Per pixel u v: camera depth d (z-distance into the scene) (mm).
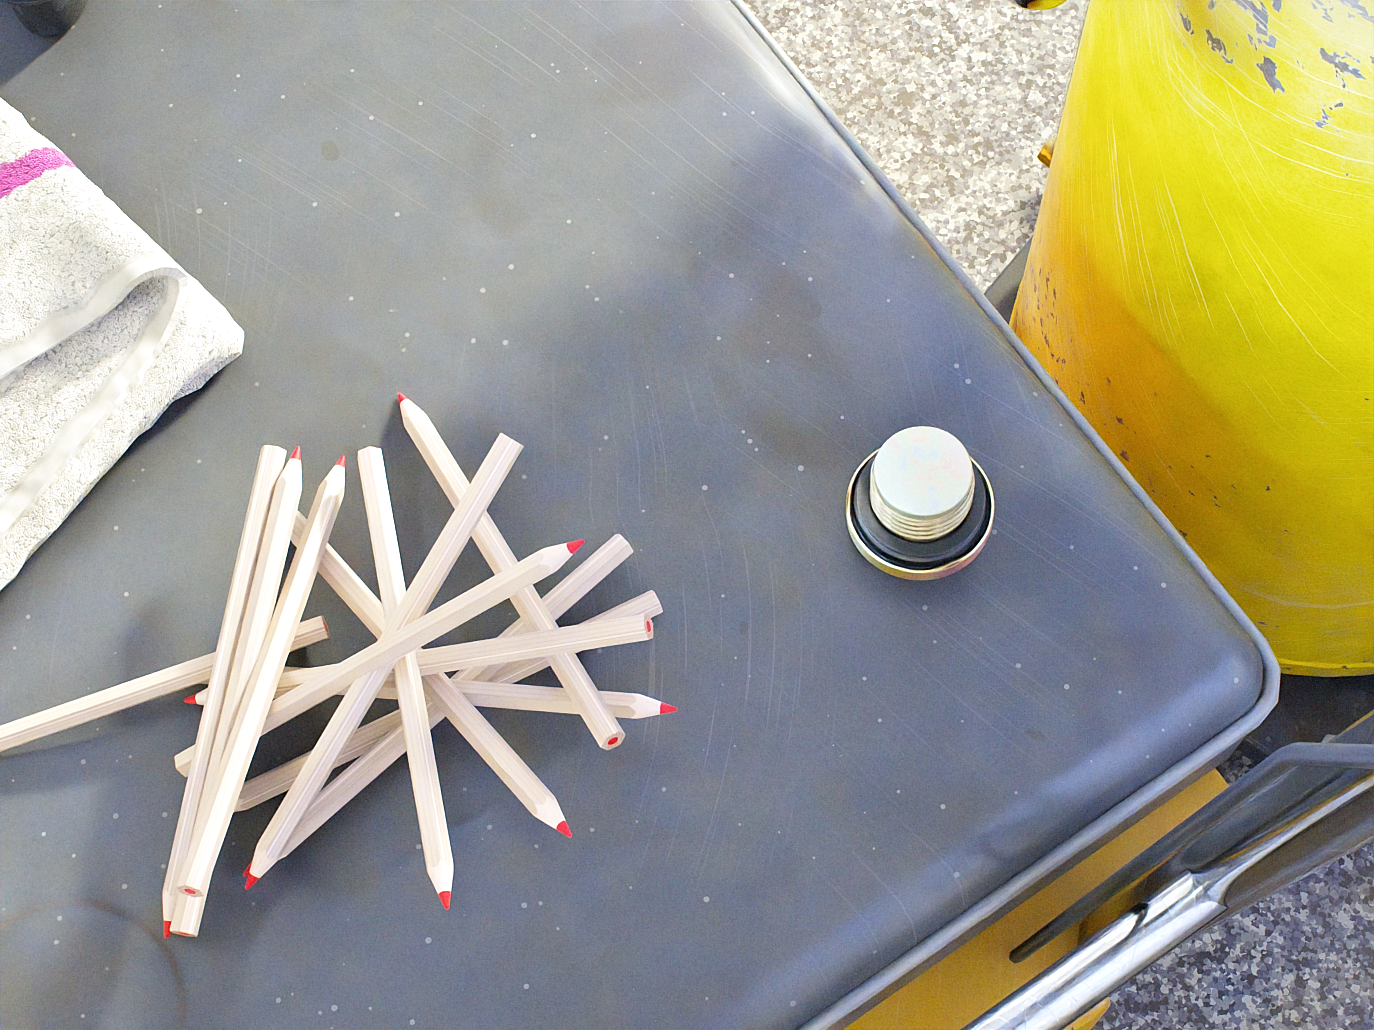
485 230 899
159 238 900
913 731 821
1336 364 929
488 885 803
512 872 805
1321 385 949
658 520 854
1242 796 608
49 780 819
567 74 925
